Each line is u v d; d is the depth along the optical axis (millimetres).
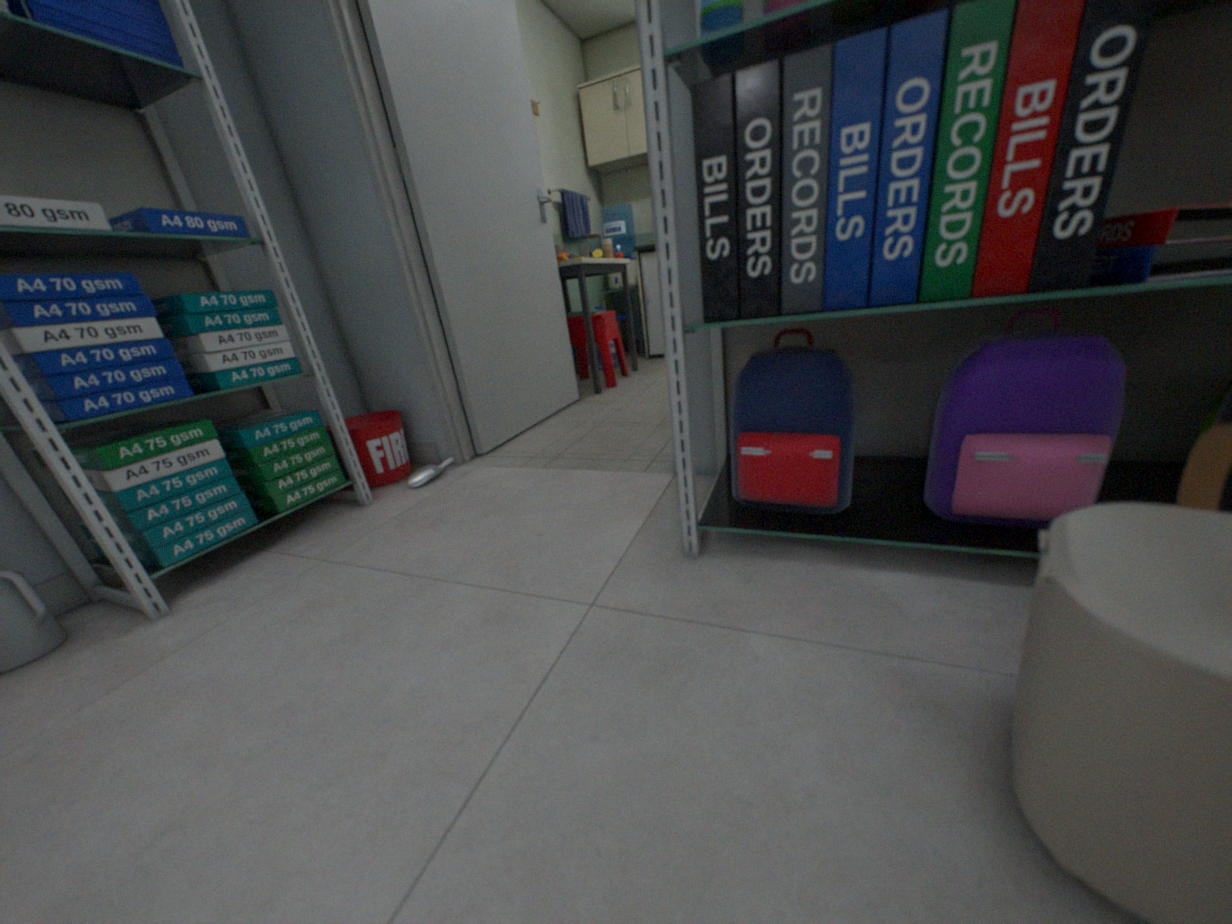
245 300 1165
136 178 1183
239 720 718
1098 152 566
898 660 673
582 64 3456
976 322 999
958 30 569
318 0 1256
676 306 792
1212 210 597
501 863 491
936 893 425
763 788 529
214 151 1343
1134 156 821
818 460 858
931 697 611
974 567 845
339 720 695
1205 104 769
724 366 1237
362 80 1334
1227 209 589
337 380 1715
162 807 598
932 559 882
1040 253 622
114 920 485
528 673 736
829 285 728
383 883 487
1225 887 325
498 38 1851
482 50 1764
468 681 736
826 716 604
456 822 536
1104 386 698
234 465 1243
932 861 447
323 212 1531
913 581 830
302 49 1329
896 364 1086
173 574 1207
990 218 627
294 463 1288
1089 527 421
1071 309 933
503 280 1925
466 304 1721
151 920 481
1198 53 751
